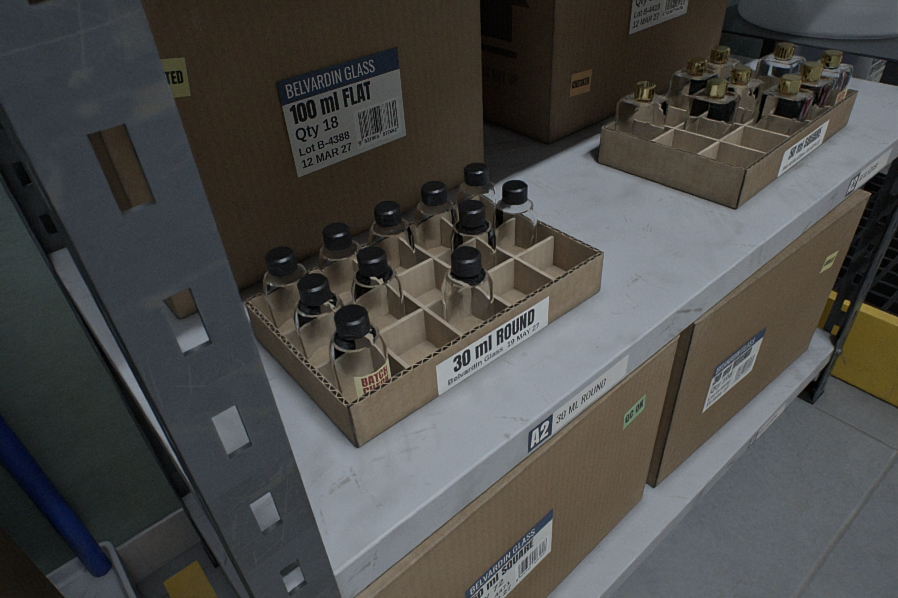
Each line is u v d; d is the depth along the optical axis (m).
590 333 0.431
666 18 0.715
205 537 0.748
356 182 0.527
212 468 0.216
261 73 0.431
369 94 0.496
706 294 0.472
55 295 0.607
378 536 0.317
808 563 0.798
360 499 0.335
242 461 0.224
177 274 0.175
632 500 0.724
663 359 0.586
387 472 0.348
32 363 0.621
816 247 0.732
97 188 0.151
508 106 0.705
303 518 0.262
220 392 0.204
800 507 0.862
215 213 0.453
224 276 0.186
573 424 0.509
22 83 0.132
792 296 0.762
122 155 0.392
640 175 0.607
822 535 0.827
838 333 0.957
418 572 0.435
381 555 0.324
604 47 0.670
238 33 0.408
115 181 0.409
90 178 0.149
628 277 0.480
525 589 0.606
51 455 0.678
